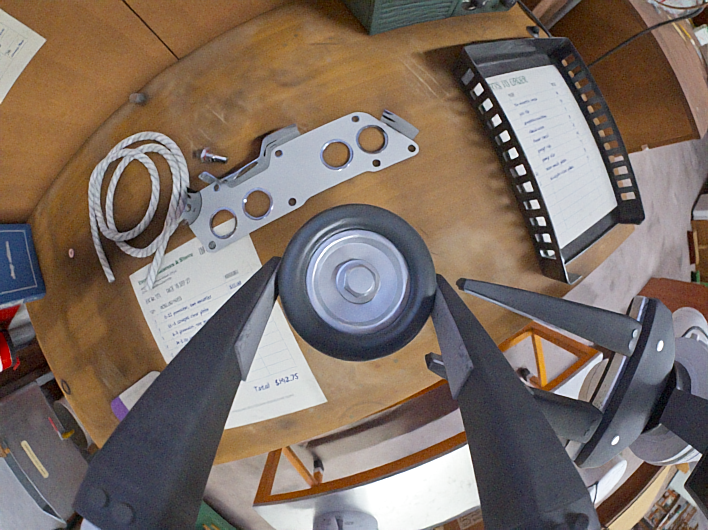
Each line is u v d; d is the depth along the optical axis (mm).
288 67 331
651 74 247
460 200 357
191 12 239
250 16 311
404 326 101
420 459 617
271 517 595
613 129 301
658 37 174
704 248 1089
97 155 324
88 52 175
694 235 1113
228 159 336
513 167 327
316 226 103
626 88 339
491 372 67
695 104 189
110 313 348
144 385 356
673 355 82
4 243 235
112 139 324
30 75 116
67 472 491
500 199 359
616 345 95
